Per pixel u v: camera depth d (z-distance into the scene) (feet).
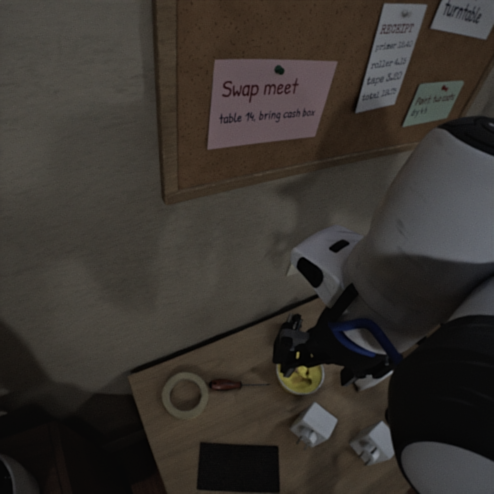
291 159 1.479
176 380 2.350
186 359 2.528
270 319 2.846
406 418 0.400
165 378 2.410
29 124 0.888
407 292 0.640
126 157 1.131
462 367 0.355
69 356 1.928
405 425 0.398
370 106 1.416
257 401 2.366
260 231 1.873
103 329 1.878
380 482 2.039
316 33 1.048
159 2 0.764
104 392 2.590
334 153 1.589
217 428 2.211
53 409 2.406
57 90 0.859
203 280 1.984
